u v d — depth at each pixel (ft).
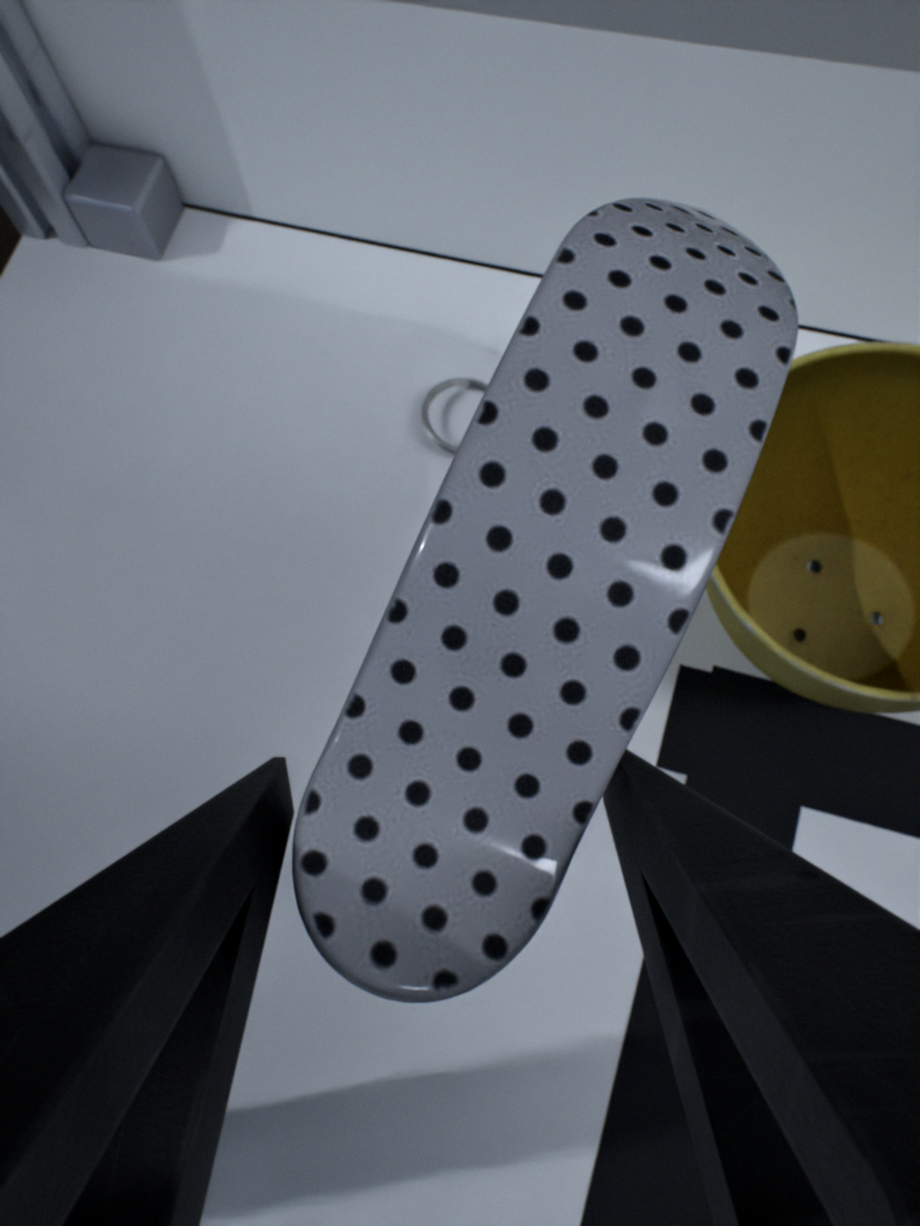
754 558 1.087
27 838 1.060
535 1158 0.925
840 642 1.060
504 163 1.117
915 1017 0.260
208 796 1.063
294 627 1.123
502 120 1.065
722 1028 0.359
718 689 1.064
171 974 0.317
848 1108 0.233
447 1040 0.964
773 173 1.026
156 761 1.080
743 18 0.889
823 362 0.935
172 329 1.275
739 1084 0.346
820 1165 0.245
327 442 1.203
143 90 1.178
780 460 1.029
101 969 0.296
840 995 0.271
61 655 1.130
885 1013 0.263
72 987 0.288
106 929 0.316
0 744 1.099
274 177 1.246
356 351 1.245
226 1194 0.932
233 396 1.234
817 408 0.989
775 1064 0.269
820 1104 0.242
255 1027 0.980
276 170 1.234
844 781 1.023
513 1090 0.945
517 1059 0.954
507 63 1.000
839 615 1.071
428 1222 0.913
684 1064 0.363
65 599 1.154
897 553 1.078
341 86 1.087
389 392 1.221
